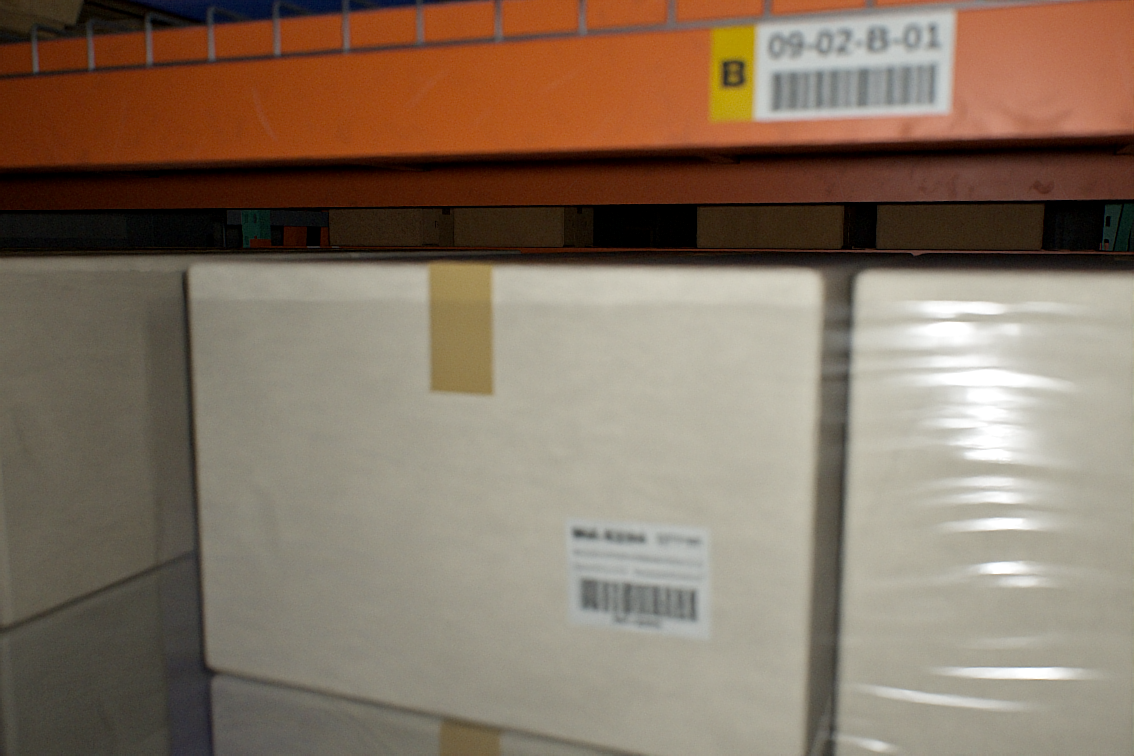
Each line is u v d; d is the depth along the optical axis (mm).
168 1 786
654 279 637
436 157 784
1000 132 606
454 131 738
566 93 703
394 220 2290
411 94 747
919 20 614
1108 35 580
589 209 2289
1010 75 601
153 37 826
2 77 881
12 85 888
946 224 2001
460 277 686
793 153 1648
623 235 7903
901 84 622
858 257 1107
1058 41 589
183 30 814
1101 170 1470
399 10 742
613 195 1745
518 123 719
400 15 742
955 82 612
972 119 611
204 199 2065
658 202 1718
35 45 865
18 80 885
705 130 671
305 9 806
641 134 687
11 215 3686
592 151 726
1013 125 603
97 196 2167
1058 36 589
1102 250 2112
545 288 665
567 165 1792
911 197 1570
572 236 2186
